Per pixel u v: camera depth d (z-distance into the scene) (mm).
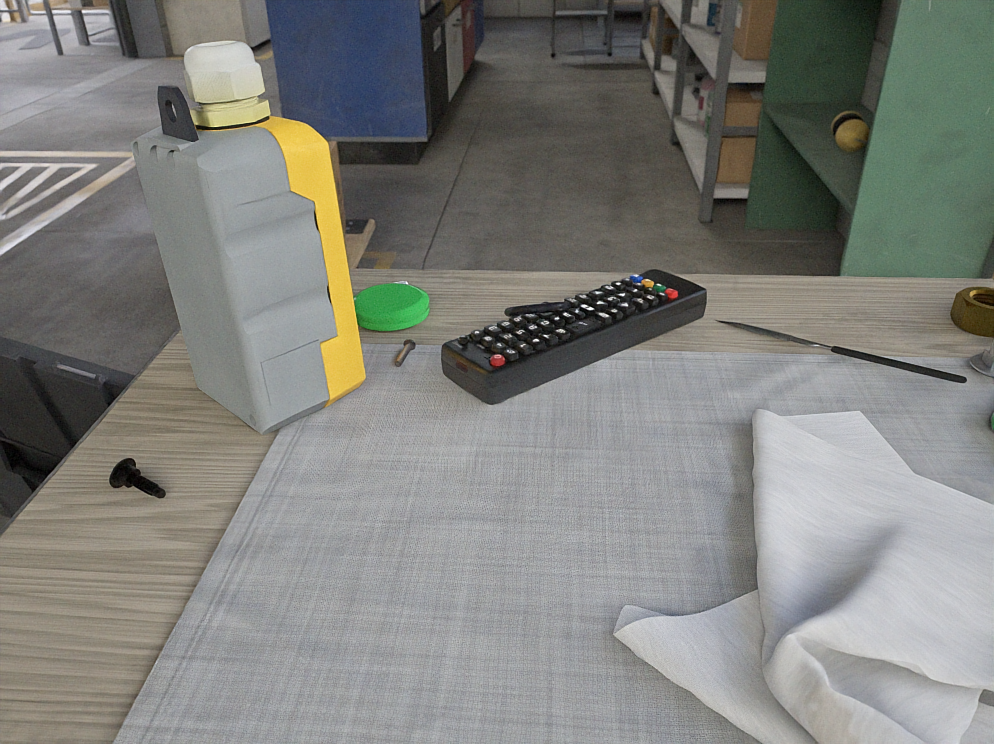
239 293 358
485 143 3732
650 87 4643
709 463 376
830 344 473
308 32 3231
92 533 348
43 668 288
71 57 5864
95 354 2116
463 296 538
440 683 276
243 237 352
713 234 2729
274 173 350
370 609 305
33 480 993
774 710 257
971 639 272
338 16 3191
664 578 315
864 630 258
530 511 350
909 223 1723
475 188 3190
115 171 3481
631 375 444
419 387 438
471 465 379
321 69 3301
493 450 388
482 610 303
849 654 271
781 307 515
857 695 254
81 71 5407
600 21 6532
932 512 340
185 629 299
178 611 309
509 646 289
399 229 2831
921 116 1611
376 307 498
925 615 277
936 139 1631
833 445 380
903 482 358
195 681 279
